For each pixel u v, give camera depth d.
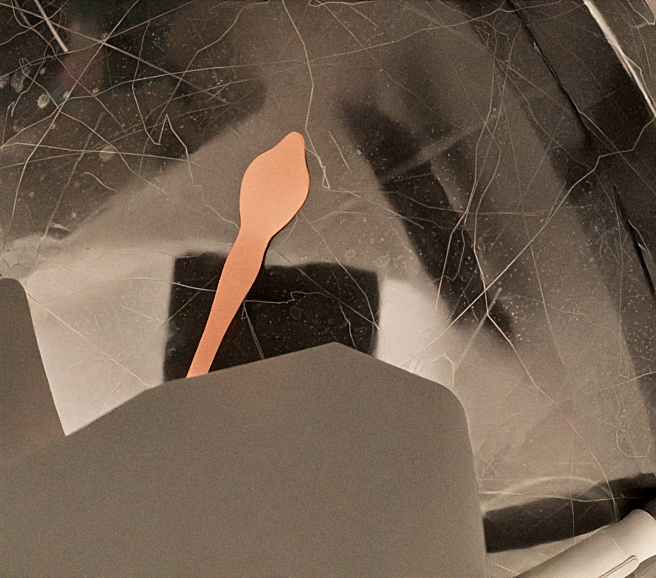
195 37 0.107
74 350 0.122
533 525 0.117
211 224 0.113
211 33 0.107
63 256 0.118
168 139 0.111
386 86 0.105
